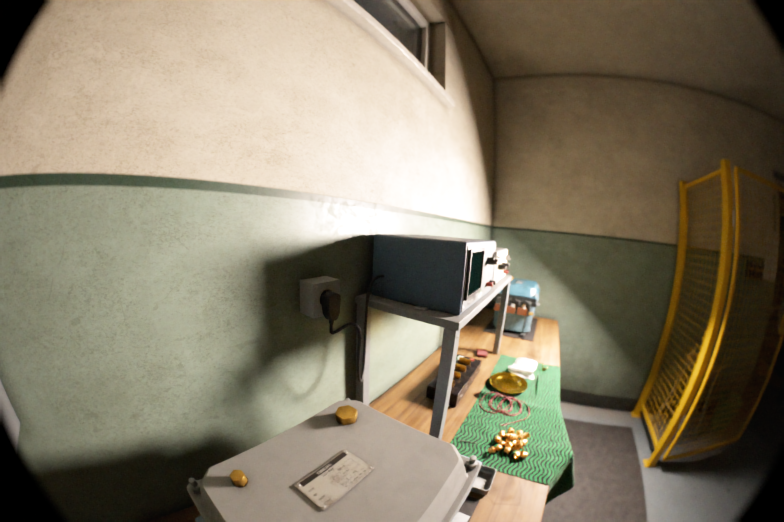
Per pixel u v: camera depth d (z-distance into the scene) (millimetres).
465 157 1307
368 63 604
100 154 171
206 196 336
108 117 167
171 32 199
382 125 695
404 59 710
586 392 1514
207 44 262
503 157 1860
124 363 215
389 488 214
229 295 387
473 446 577
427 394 824
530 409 718
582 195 1547
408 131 814
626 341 1363
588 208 1529
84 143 143
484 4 996
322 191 548
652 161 1203
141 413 221
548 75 1568
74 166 137
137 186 234
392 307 606
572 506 669
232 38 295
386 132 715
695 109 877
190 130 289
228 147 353
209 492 145
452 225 1222
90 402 142
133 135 211
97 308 185
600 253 1494
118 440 164
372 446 284
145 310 257
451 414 731
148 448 211
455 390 792
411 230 895
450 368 528
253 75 356
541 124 1664
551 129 1626
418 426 672
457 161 1211
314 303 499
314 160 517
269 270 456
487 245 701
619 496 597
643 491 538
